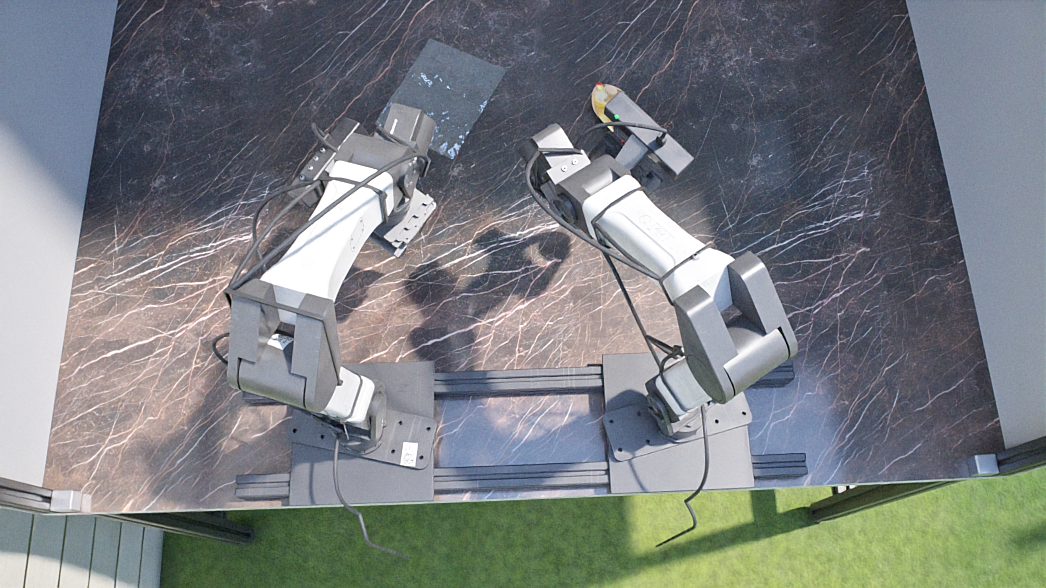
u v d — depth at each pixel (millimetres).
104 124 1415
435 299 1310
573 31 1475
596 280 1321
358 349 1284
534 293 1313
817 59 1456
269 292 802
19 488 1109
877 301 1308
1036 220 1136
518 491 1213
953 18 1334
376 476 1184
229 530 1846
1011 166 1191
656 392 1089
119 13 1491
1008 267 1209
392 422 1200
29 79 1219
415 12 1489
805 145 1400
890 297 1311
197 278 1322
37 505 1149
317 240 843
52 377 1254
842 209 1361
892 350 1282
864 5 1494
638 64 1453
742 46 1465
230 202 1366
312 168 1087
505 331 1293
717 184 1376
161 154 1396
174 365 1275
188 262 1331
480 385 1234
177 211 1361
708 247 836
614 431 1195
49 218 1262
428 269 1327
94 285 1319
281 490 1184
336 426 1113
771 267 1327
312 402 819
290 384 817
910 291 1314
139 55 1461
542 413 1251
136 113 1422
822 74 1446
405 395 1223
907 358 1278
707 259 827
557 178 1002
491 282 1320
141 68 1452
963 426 1243
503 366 1275
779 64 1453
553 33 1474
